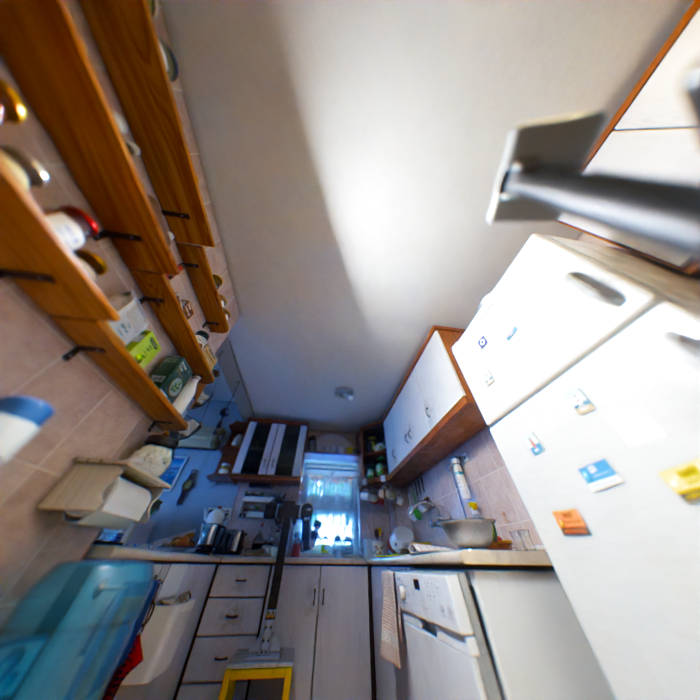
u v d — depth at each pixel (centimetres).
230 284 149.2
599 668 61.2
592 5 75.6
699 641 40.3
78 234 49.4
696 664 40.3
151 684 105.3
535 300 81.2
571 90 89.1
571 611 68.6
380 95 90.5
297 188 113.2
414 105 92.4
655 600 45.8
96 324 57.1
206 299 115.0
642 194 20.8
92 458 66.1
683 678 41.5
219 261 132.2
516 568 115.1
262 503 245.3
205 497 241.6
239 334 185.6
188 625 134.8
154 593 91.3
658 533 46.5
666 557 45.1
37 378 54.9
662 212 19.2
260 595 160.2
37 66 44.4
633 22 77.9
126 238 67.6
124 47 59.0
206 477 240.4
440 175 108.9
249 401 261.8
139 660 84.2
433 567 114.5
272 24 78.9
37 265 45.8
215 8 76.7
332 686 138.1
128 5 54.5
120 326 66.4
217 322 125.9
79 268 47.1
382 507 259.8
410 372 206.2
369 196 115.3
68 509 58.3
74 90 46.6
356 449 297.0
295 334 184.9
